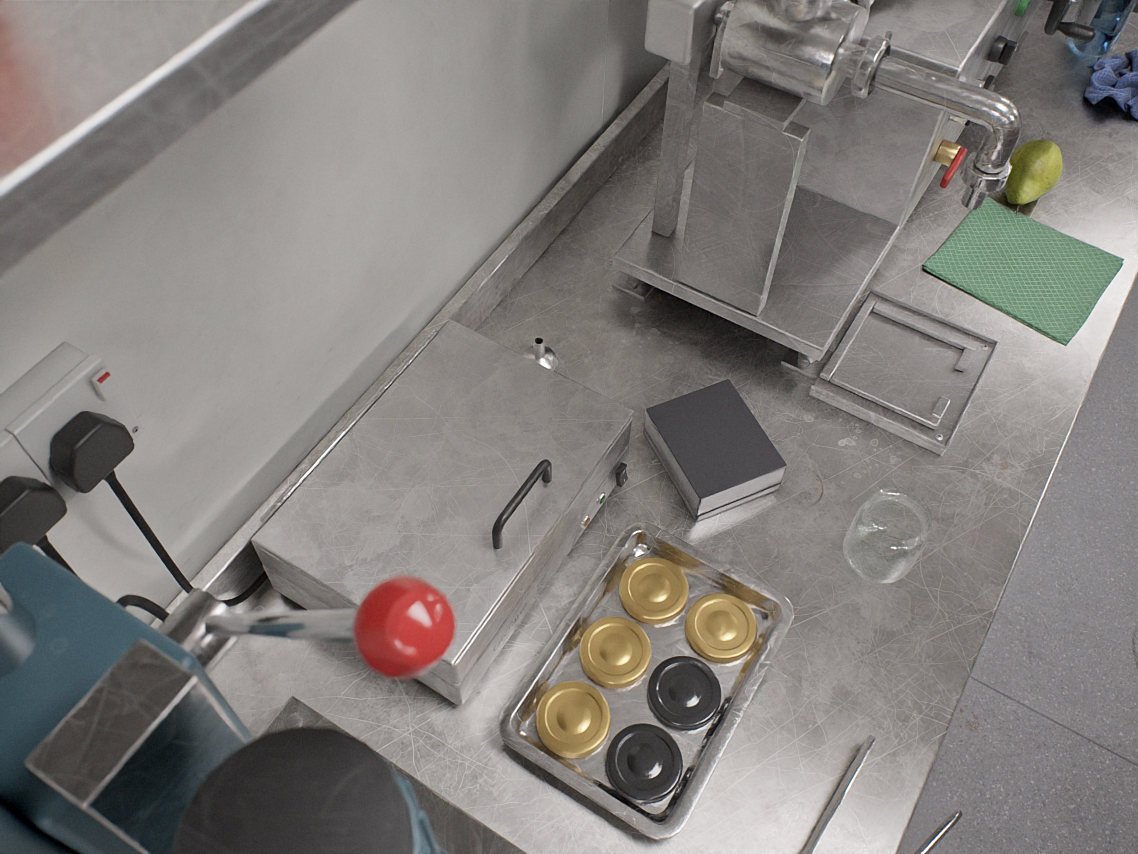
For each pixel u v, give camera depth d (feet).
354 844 1.158
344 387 3.411
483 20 3.150
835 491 3.480
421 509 3.000
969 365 3.747
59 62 0.985
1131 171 4.403
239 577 3.178
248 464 3.119
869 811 2.884
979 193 3.043
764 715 3.036
